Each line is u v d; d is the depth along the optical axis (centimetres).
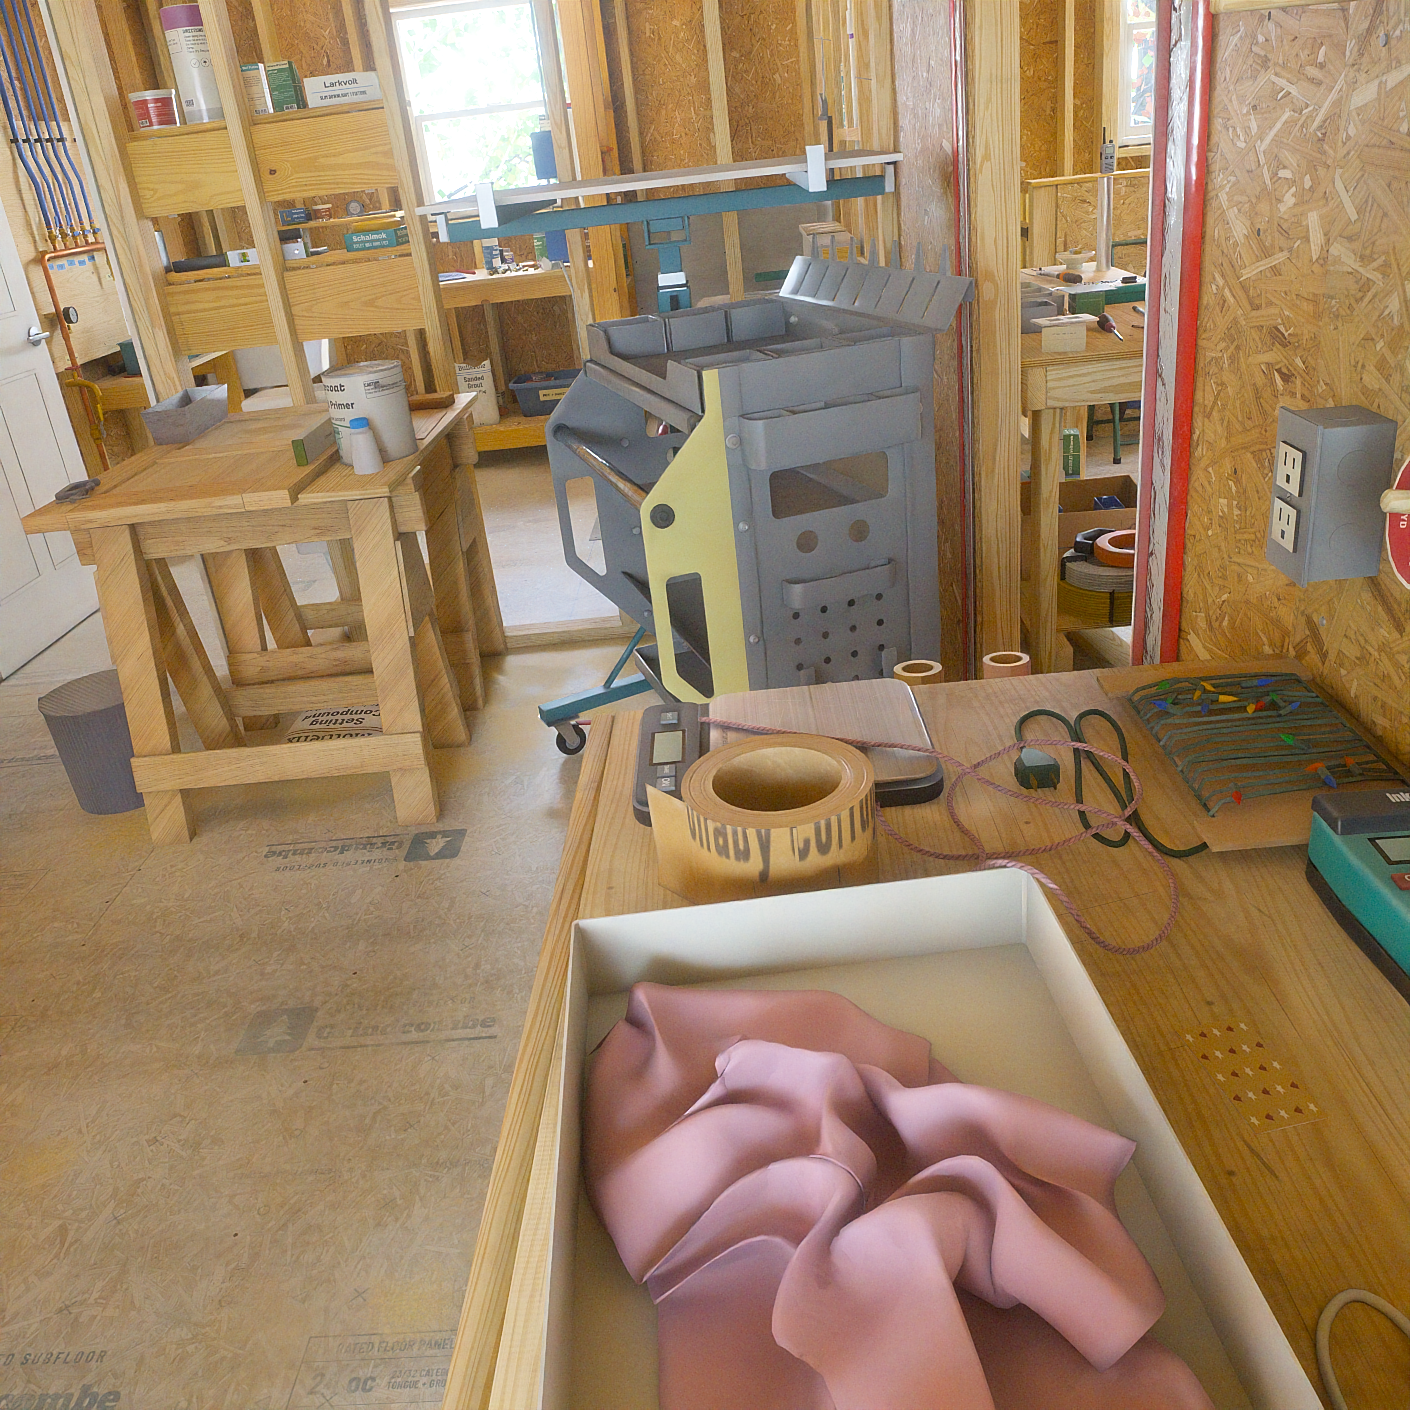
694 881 70.8
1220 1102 53.4
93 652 393.5
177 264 325.3
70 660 388.9
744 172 217.3
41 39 458.0
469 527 316.5
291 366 323.1
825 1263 44.7
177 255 549.7
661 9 543.0
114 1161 181.7
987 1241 42.8
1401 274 71.9
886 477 348.2
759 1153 50.1
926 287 178.6
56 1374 148.5
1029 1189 47.4
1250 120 95.9
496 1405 43.8
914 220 278.2
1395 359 73.6
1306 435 75.7
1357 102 74.8
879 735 84.1
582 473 227.0
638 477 230.8
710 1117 49.9
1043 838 74.2
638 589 226.1
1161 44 112.4
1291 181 89.9
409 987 214.0
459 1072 192.5
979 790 80.2
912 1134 48.8
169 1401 143.7
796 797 74.6
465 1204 167.7
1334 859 63.2
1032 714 88.6
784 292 224.0
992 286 217.7
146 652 260.6
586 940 63.0
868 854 68.7
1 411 384.6
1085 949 64.1
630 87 544.5
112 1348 151.3
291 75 306.5
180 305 321.4
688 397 166.8
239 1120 187.4
